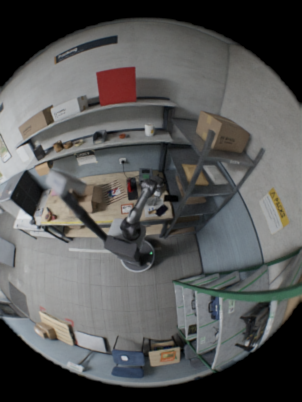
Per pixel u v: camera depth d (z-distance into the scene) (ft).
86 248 5.992
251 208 2.373
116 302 4.398
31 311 2.381
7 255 3.632
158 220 3.984
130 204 4.244
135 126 3.459
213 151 2.031
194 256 5.764
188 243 6.205
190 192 2.826
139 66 1.629
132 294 4.703
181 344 2.590
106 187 4.710
